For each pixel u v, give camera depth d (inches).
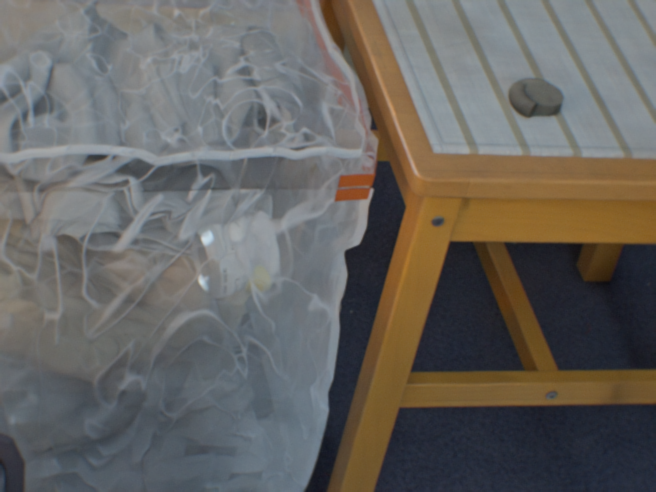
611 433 71.84
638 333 77.33
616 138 56.81
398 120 55.54
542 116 57.03
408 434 69.58
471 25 60.80
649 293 79.77
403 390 59.98
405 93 56.85
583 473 69.68
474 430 70.47
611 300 78.84
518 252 80.38
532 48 60.33
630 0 64.38
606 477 69.74
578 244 81.73
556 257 80.61
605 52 61.05
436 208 54.42
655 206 56.62
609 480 69.64
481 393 61.37
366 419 60.61
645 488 69.66
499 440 70.28
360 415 60.63
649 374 63.13
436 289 77.13
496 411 71.60
